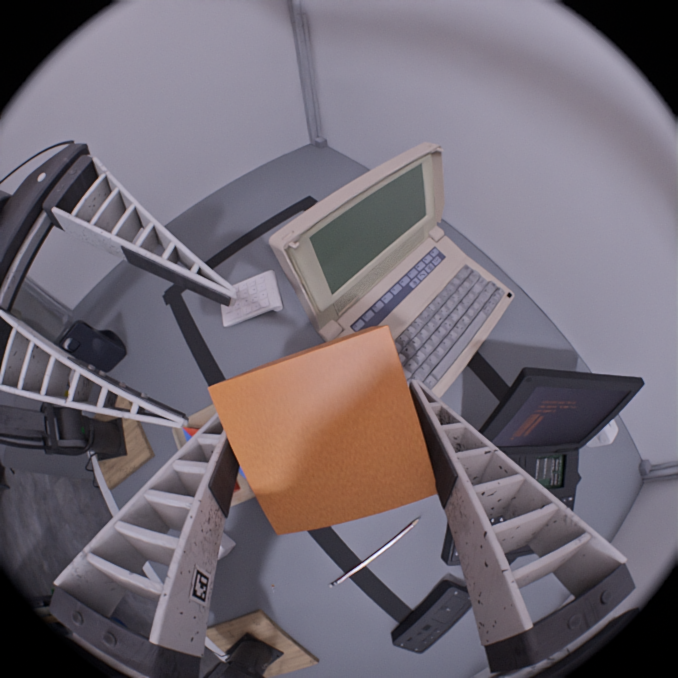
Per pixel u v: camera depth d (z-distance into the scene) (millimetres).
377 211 383
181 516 72
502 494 73
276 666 254
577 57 108
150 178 536
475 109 331
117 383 100
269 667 252
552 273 429
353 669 259
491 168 402
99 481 421
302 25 377
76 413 338
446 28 220
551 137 257
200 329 537
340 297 443
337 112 606
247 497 403
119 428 446
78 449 314
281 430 98
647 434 318
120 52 204
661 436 274
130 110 353
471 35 205
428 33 251
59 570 822
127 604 836
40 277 446
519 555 305
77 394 88
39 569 744
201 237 637
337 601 334
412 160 348
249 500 412
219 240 626
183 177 604
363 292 477
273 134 671
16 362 73
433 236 513
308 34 407
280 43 418
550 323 494
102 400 90
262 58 438
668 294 202
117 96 298
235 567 363
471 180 461
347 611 325
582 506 343
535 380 252
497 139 345
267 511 100
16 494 1037
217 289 121
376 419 96
